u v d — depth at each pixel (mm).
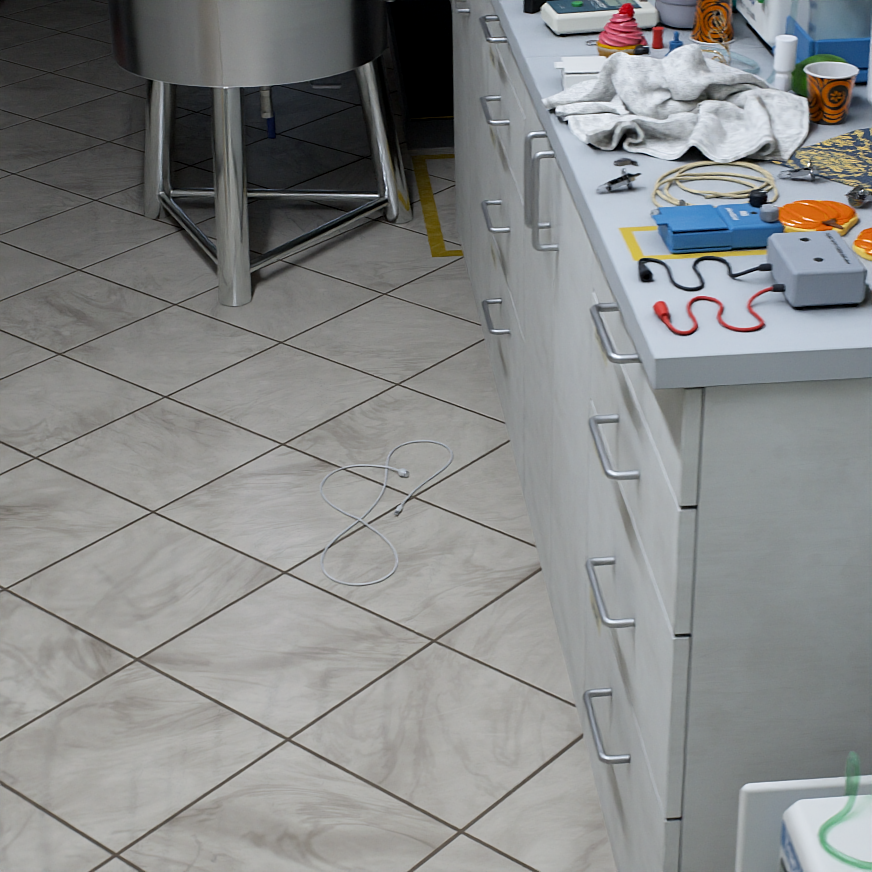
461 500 3241
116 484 3318
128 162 4853
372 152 4341
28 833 2474
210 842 2451
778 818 1737
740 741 1842
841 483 1716
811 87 2169
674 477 1728
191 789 2549
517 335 3000
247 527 3174
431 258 4226
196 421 3531
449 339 3836
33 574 3056
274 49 3828
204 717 2696
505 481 3298
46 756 2622
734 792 1871
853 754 1861
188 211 4525
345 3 3874
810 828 1531
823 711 1833
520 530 3146
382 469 3347
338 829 2469
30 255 4293
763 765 1858
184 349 3819
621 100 2201
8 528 3188
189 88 5419
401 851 2427
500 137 3107
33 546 3133
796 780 1728
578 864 2397
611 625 1998
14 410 3588
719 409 1670
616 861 2230
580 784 2542
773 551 1744
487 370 3701
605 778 2284
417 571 3037
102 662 2825
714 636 1782
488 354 3522
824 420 1684
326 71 3899
